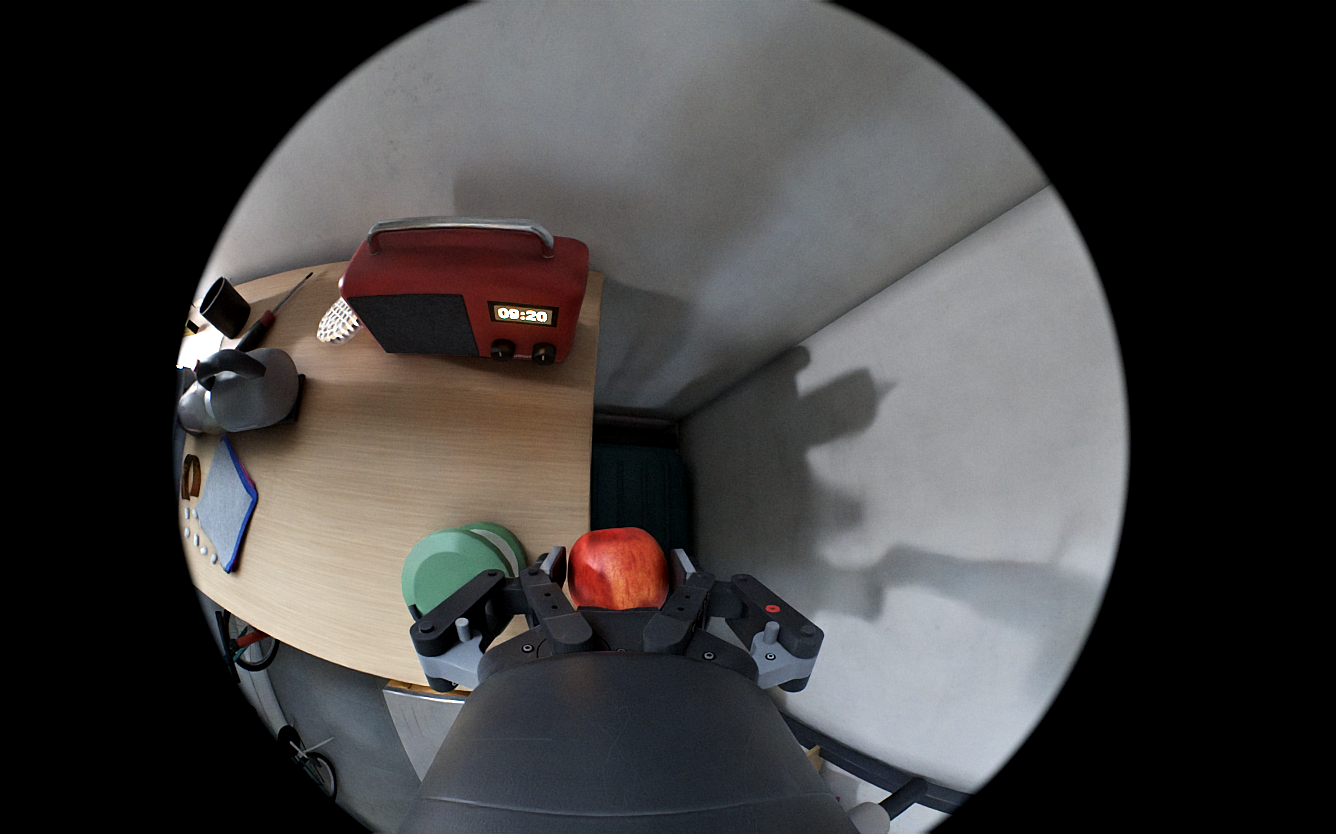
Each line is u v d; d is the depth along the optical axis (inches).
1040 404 5.72
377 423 9.63
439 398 11.16
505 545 9.00
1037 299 4.66
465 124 5.62
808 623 3.05
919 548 12.95
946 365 11.85
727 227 13.38
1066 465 4.02
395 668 7.13
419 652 2.09
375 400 9.74
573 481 12.82
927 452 13.36
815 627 2.93
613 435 51.46
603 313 21.75
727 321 22.78
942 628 9.57
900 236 10.71
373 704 20.90
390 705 6.90
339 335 8.45
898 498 15.19
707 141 8.17
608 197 11.48
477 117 5.50
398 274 6.06
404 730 6.59
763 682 2.53
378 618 7.59
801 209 11.23
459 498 10.68
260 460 5.72
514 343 10.78
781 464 27.15
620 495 38.31
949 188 5.82
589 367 14.39
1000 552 7.44
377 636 7.27
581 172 9.78
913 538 13.54
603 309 21.25
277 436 6.57
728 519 34.67
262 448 5.88
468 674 2.16
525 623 10.41
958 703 5.87
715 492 38.06
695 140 8.17
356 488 8.61
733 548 32.97
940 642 9.30
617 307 21.09
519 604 4.19
